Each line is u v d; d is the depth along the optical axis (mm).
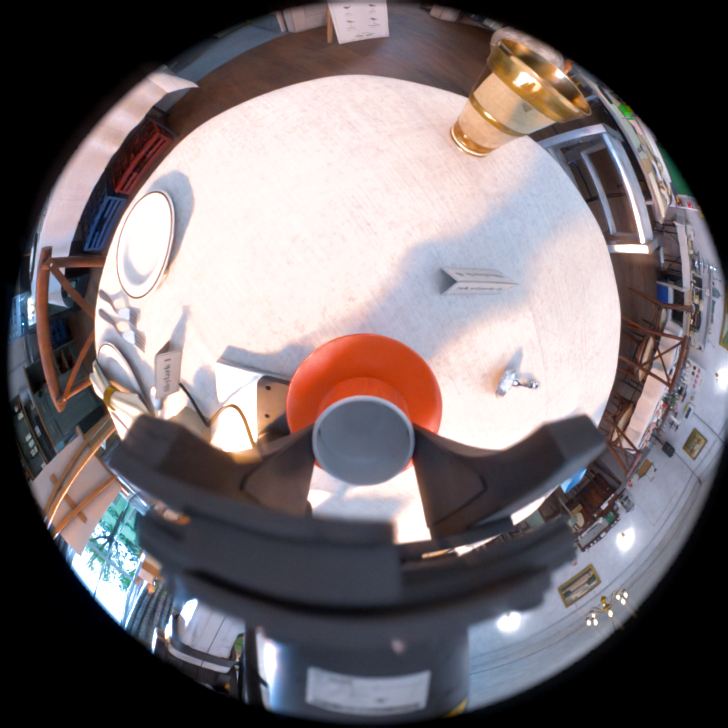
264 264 188
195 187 136
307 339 222
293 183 158
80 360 191
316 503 335
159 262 153
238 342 216
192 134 93
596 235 178
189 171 123
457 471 66
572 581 1180
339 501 335
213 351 216
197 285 185
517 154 141
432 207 177
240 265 185
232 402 231
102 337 177
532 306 223
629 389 1524
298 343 223
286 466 78
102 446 830
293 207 169
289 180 156
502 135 91
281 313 209
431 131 137
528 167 148
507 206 175
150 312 185
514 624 1151
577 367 270
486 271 196
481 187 166
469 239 192
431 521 85
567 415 315
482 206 176
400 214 180
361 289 207
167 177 115
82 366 786
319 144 141
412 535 424
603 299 223
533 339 241
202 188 139
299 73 340
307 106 112
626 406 911
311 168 153
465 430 289
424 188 168
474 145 127
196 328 203
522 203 172
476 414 279
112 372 201
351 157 151
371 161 154
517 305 222
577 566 1403
